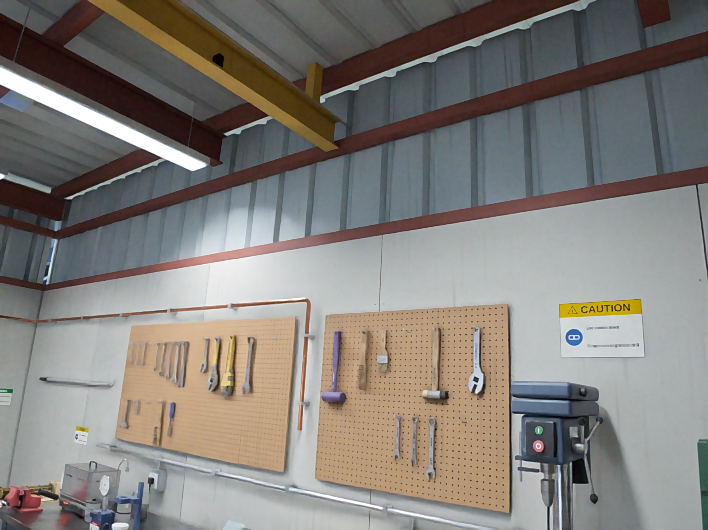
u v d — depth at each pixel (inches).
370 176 105.05
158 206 149.85
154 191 156.12
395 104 105.64
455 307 82.62
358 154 108.51
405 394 84.27
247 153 132.03
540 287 76.07
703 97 70.76
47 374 165.72
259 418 102.48
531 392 55.77
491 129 90.65
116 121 101.47
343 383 92.24
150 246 149.88
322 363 96.19
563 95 83.90
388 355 88.01
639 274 68.27
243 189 129.39
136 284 144.33
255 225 123.19
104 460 133.97
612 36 81.03
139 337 135.39
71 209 191.25
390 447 83.57
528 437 54.54
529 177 84.91
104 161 167.13
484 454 74.16
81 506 92.19
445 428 78.72
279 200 120.82
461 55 98.46
